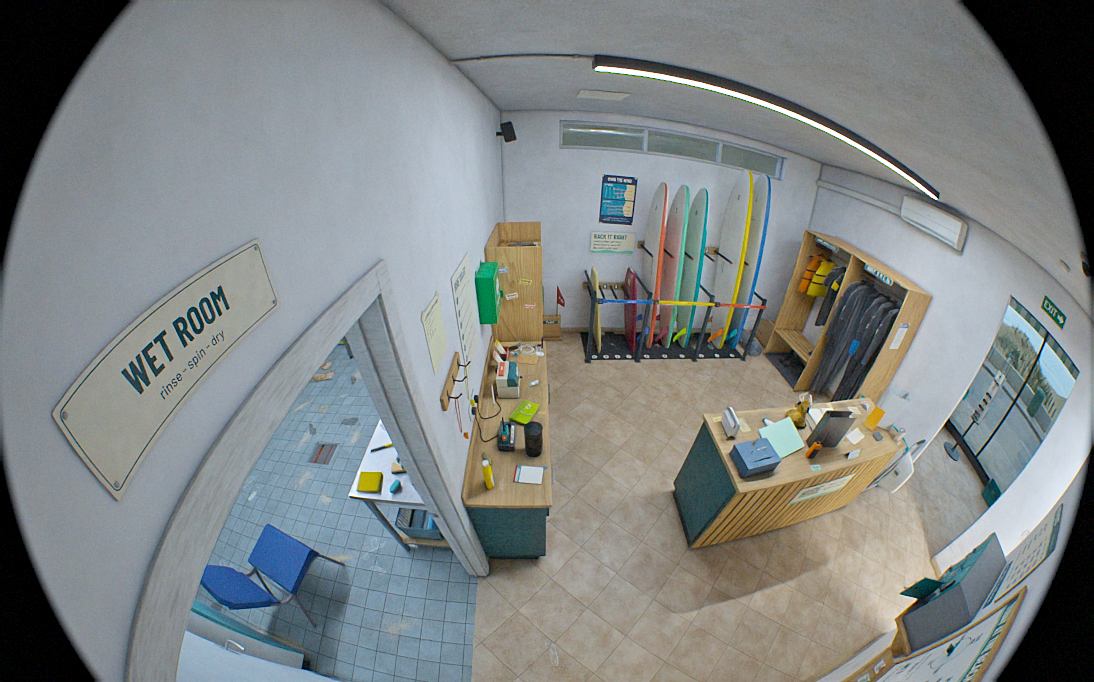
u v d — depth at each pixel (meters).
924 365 1.844
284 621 1.398
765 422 1.874
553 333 4.344
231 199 0.257
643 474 2.667
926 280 1.731
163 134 0.117
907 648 0.449
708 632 1.538
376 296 0.692
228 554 1.668
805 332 3.847
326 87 0.377
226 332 0.280
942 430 2.533
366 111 0.537
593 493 2.532
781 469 1.583
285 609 1.477
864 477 1.760
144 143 0.096
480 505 1.523
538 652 1.533
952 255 1.328
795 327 3.865
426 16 0.554
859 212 2.513
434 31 0.677
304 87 0.321
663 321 4.098
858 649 1.030
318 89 0.358
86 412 0.078
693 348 4.233
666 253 3.567
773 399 3.379
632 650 1.514
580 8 0.572
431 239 1.111
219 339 0.268
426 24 0.610
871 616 1.198
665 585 1.868
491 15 0.612
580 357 4.066
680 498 2.293
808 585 1.631
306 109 0.349
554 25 0.710
